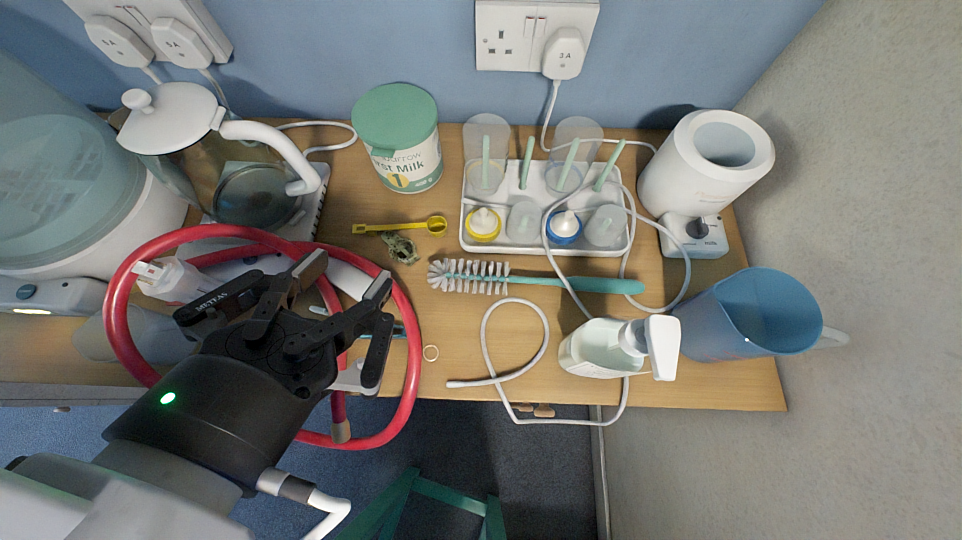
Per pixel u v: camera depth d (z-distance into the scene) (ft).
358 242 1.712
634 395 1.448
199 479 0.487
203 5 1.455
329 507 0.553
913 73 1.068
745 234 1.738
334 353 0.730
